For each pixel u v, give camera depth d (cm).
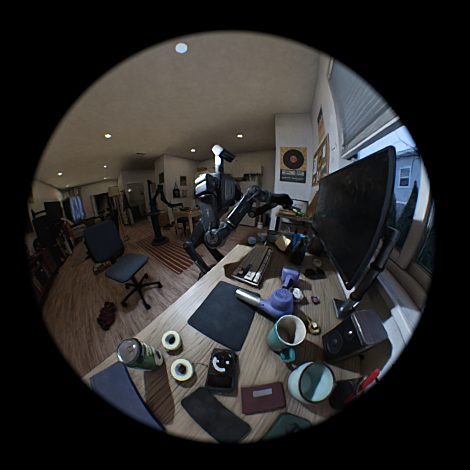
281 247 67.3
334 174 26.9
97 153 103.6
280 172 152.2
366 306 15.5
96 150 92.1
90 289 72.0
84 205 243.5
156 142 183.0
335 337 12.6
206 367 14.6
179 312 29.1
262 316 28.9
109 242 75.2
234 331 24.4
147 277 123.9
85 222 215.4
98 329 37.5
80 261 112.1
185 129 159.0
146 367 8.5
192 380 11.0
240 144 256.8
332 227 29.1
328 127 46.1
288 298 24.5
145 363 8.7
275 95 66.7
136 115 71.6
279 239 72.0
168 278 131.5
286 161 139.6
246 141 234.7
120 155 172.1
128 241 233.0
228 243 238.2
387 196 6.0
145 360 9.1
